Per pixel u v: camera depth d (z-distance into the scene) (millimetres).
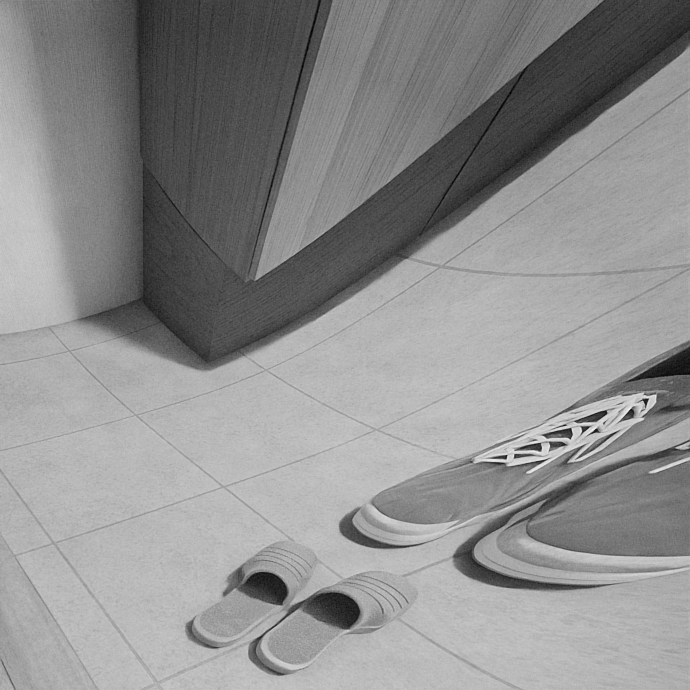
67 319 892
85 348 847
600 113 915
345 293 862
